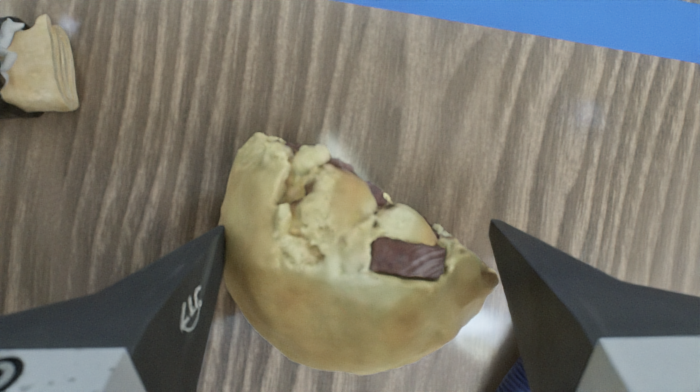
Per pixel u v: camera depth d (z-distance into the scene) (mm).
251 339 158
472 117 165
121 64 149
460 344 168
